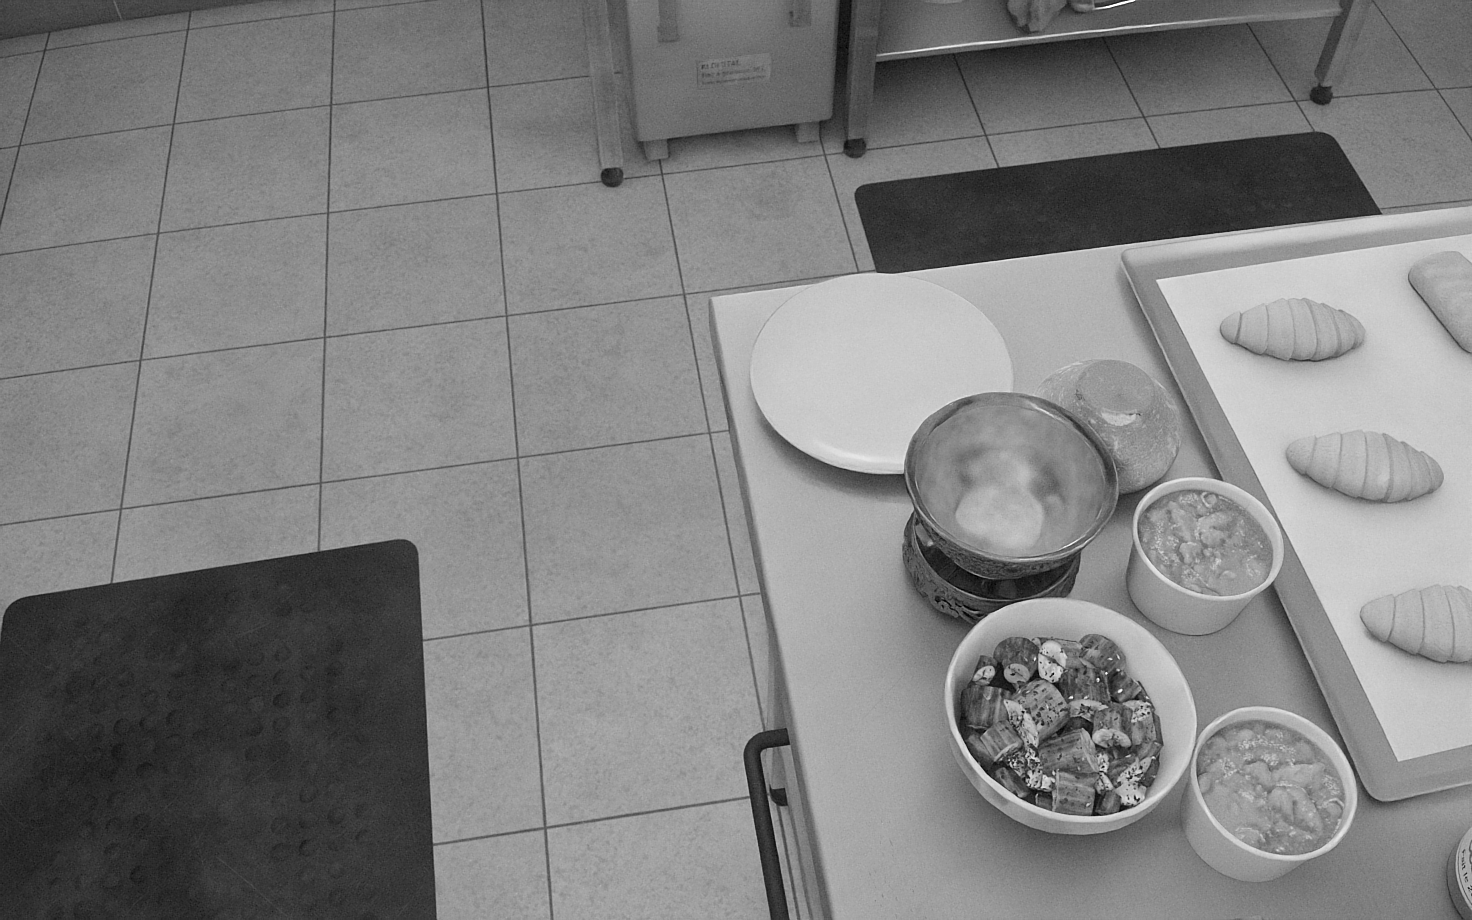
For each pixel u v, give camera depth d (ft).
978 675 2.642
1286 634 2.840
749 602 6.335
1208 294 3.386
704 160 8.140
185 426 7.046
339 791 5.806
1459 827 2.578
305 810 5.769
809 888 4.744
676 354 7.248
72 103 8.633
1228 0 7.836
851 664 2.826
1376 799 2.621
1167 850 2.577
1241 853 2.424
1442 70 8.493
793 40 7.530
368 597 6.378
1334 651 2.799
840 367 3.268
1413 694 2.731
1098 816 2.397
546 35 8.886
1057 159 8.057
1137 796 2.470
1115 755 2.528
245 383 7.206
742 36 7.462
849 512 3.050
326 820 5.740
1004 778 2.525
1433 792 2.623
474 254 7.727
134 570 6.534
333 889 5.565
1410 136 8.119
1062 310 3.390
